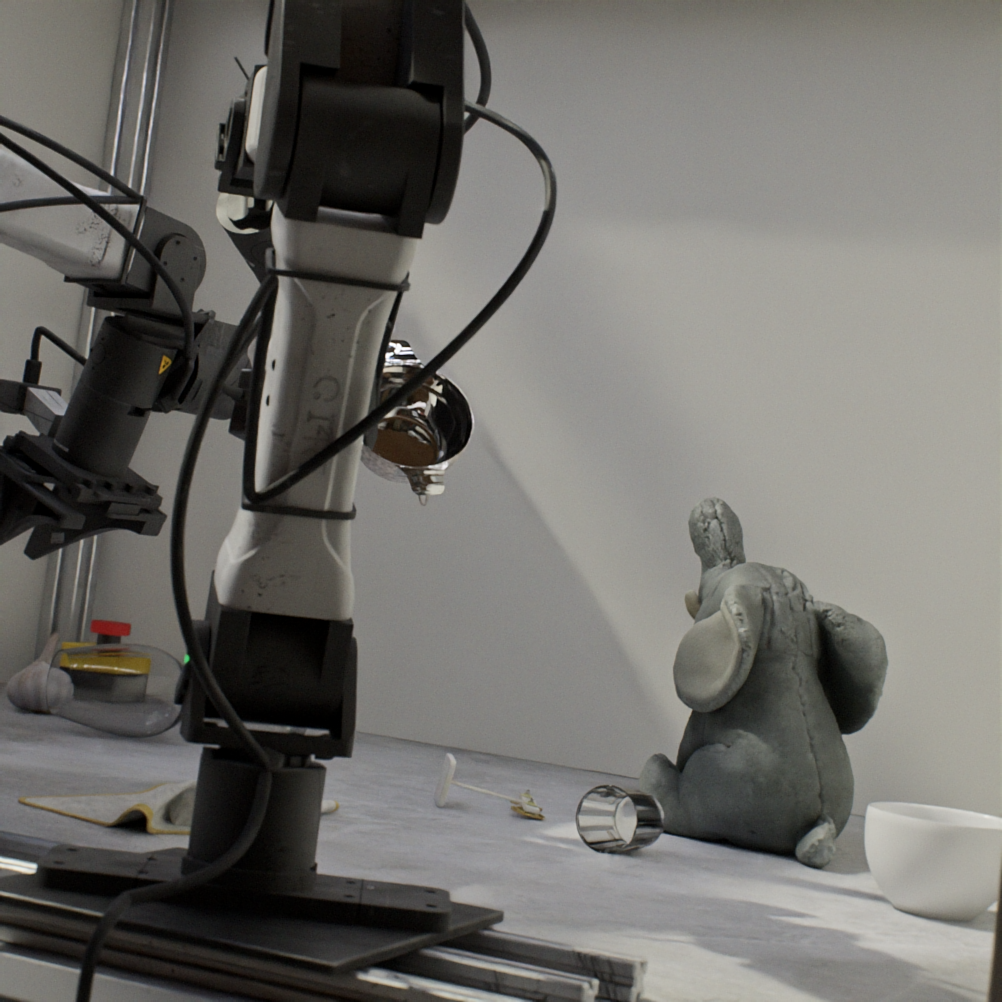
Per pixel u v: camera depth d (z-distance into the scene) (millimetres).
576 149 2168
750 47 2110
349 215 1062
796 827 1638
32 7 2196
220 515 2277
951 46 2035
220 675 1057
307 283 1024
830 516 2030
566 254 2160
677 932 1269
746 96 2107
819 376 2049
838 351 2045
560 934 1217
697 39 2132
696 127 2123
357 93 1019
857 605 2012
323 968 940
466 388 2186
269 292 1011
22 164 1471
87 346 2315
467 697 2149
